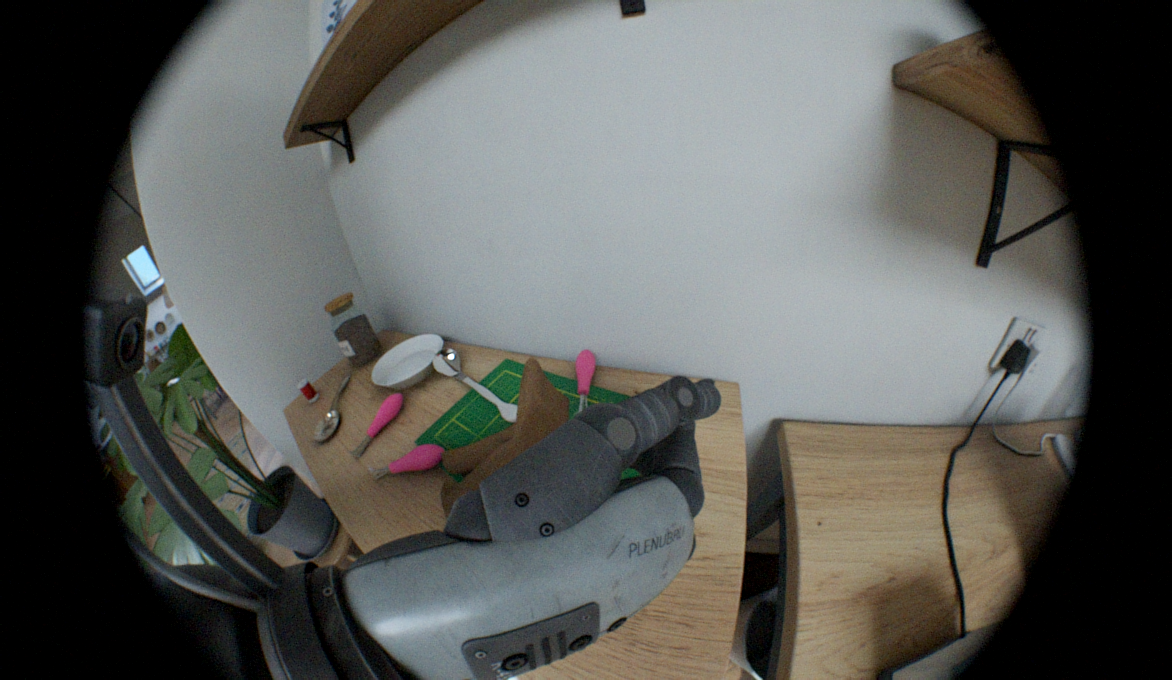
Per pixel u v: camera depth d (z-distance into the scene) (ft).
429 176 0.943
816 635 0.252
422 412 0.972
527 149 0.763
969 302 0.336
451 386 1.106
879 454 0.620
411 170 0.952
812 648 0.225
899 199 0.384
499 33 0.510
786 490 0.719
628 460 0.294
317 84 0.433
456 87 0.669
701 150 0.598
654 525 0.218
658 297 0.919
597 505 0.229
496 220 0.969
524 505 0.203
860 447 0.685
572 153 0.729
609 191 0.767
